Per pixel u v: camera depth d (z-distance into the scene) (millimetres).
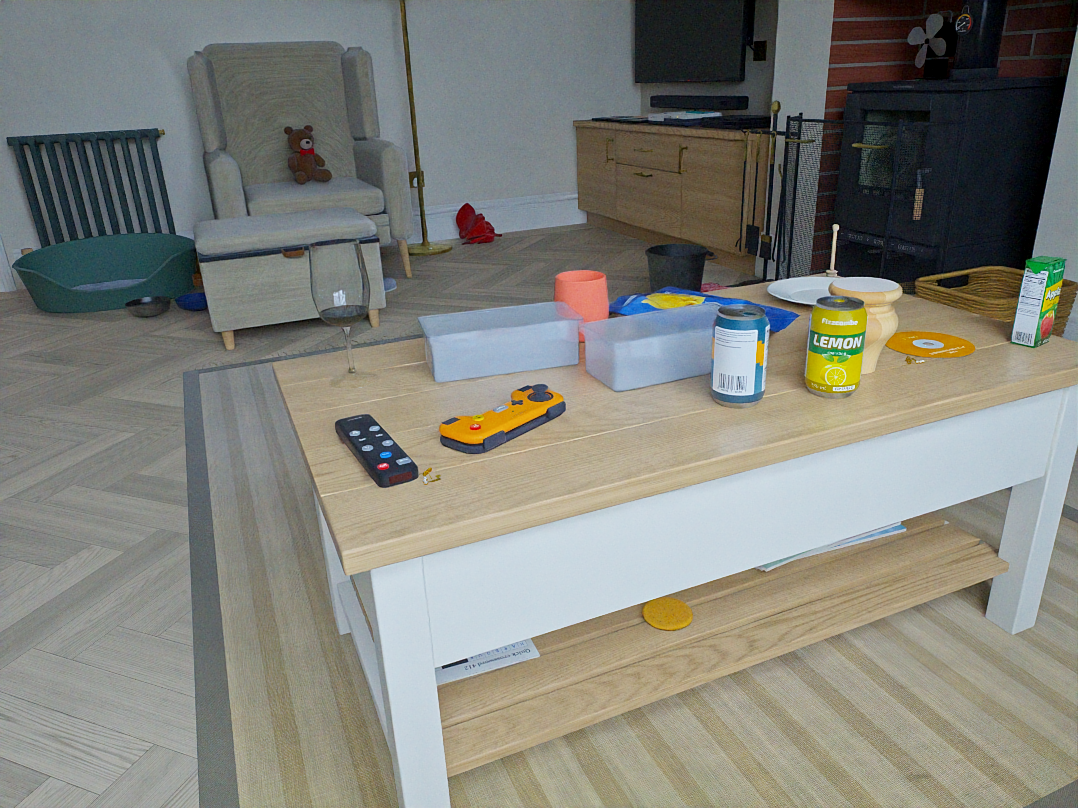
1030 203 2520
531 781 1014
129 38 3616
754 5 3652
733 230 3401
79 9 3508
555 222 4733
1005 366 1047
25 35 3464
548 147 4578
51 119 3602
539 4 4288
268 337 2880
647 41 4250
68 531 1655
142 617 1373
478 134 4393
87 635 1334
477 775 1026
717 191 3453
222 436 2062
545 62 4406
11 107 3529
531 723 950
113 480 1865
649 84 4586
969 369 1042
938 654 1198
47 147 3493
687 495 871
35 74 3524
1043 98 2390
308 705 1154
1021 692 1120
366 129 3805
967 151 2340
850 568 1214
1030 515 1162
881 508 1010
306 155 3565
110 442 2069
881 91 2547
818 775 1004
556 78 4461
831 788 985
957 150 2336
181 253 3416
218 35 3749
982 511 1569
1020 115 2376
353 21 3957
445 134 4322
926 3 2843
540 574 826
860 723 1080
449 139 4339
